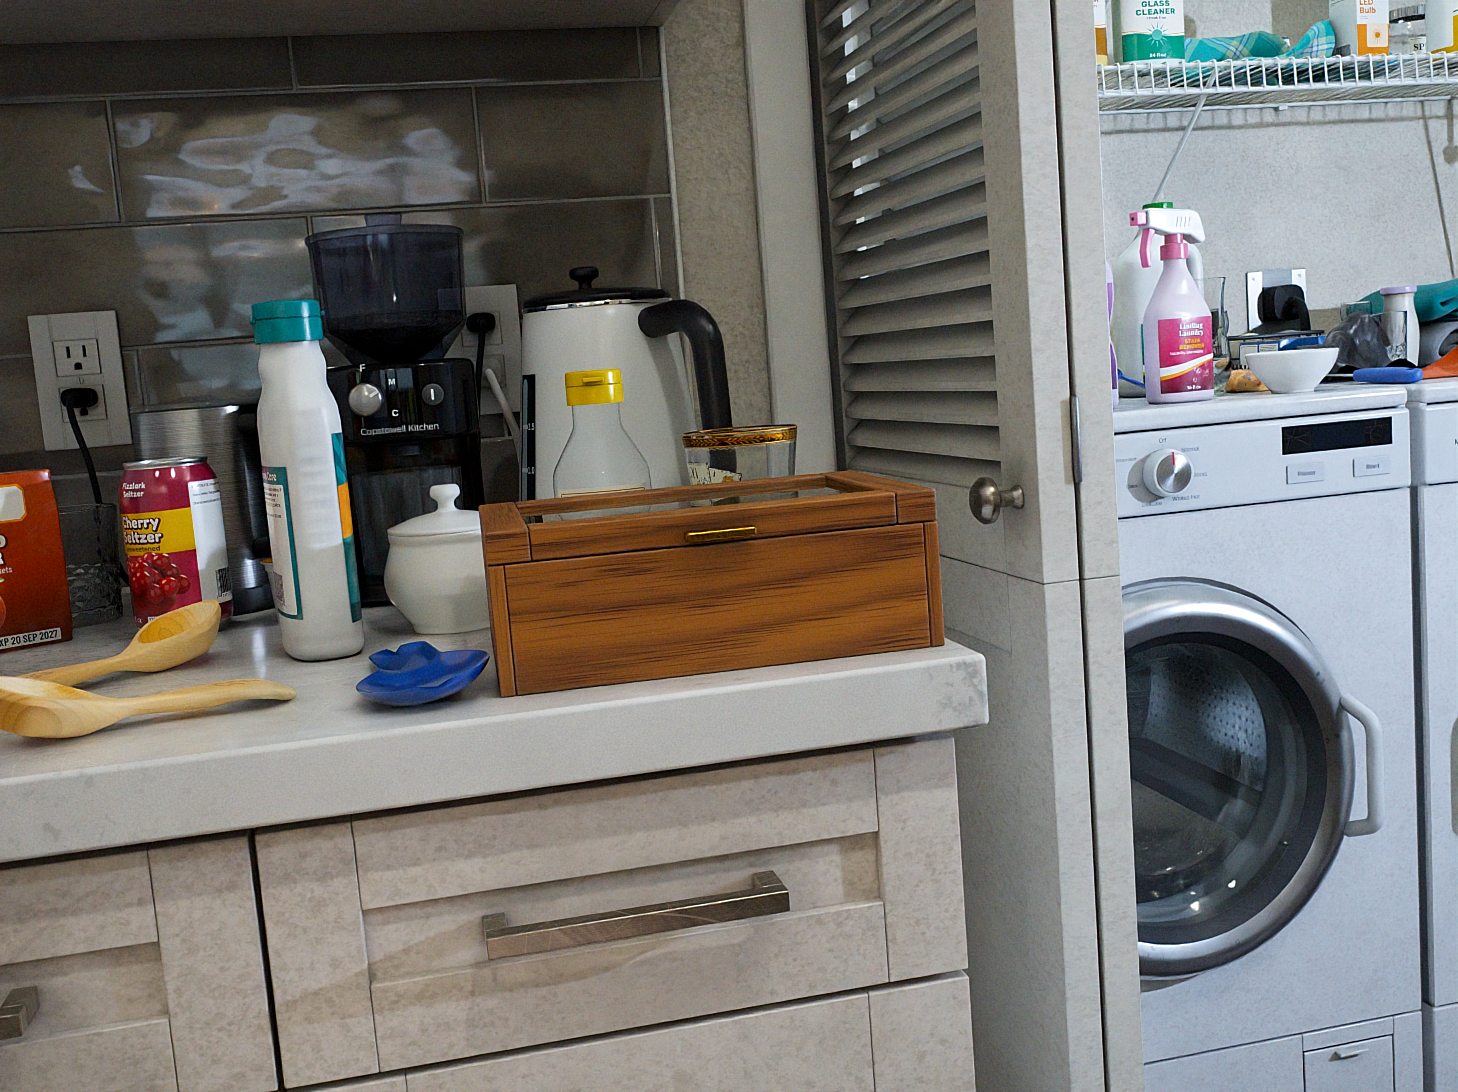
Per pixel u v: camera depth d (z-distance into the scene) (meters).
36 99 1.203
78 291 1.224
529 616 0.723
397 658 0.829
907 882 0.760
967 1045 0.777
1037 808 1.063
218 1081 0.691
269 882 0.687
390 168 1.270
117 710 0.716
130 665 0.853
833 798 0.747
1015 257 1.003
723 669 0.745
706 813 0.732
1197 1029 1.768
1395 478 1.749
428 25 1.242
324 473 0.850
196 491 0.978
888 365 1.319
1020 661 1.065
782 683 0.716
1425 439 1.754
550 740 0.692
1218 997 1.770
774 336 1.355
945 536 1.180
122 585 1.254
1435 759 1.806
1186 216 1.752
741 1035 0.748
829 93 1.366
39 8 1.097
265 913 0.688
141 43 1.216
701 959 0.739
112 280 1.229
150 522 0.967
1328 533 1.741
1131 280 1.967
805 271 1.359
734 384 1.365
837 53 1.364
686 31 1.323
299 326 0.856
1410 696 1.789
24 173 1.206
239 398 1.261
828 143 1.366
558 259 1.310
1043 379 1.000
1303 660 1.697
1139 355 1.975
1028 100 0.977
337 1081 0.711
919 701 0.732
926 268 1.213
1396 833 1.804
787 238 1.348
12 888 0.662
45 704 0.681
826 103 1.366
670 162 1.322
